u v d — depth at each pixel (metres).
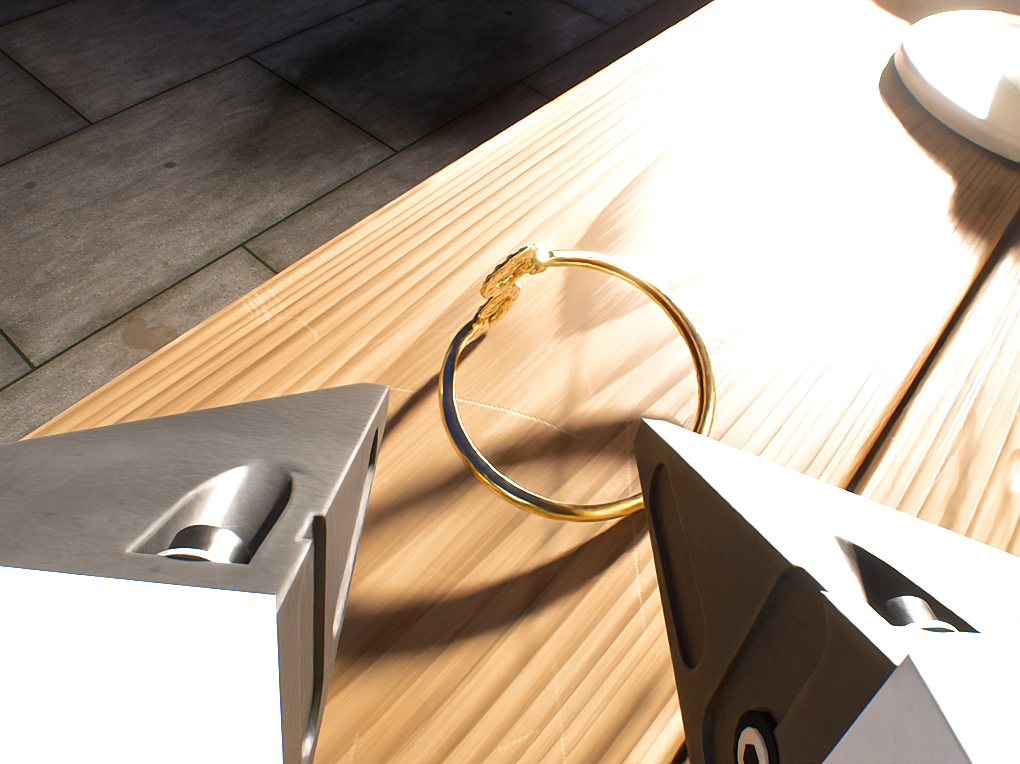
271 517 0.056
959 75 0.232
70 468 0.054
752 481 0.081
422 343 0.156
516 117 1.731
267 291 0.161
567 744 0.110
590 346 0.158
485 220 0.181
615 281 0.171
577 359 0.156
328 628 0.065
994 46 0.246
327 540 0.057
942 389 0.158
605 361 0.156
